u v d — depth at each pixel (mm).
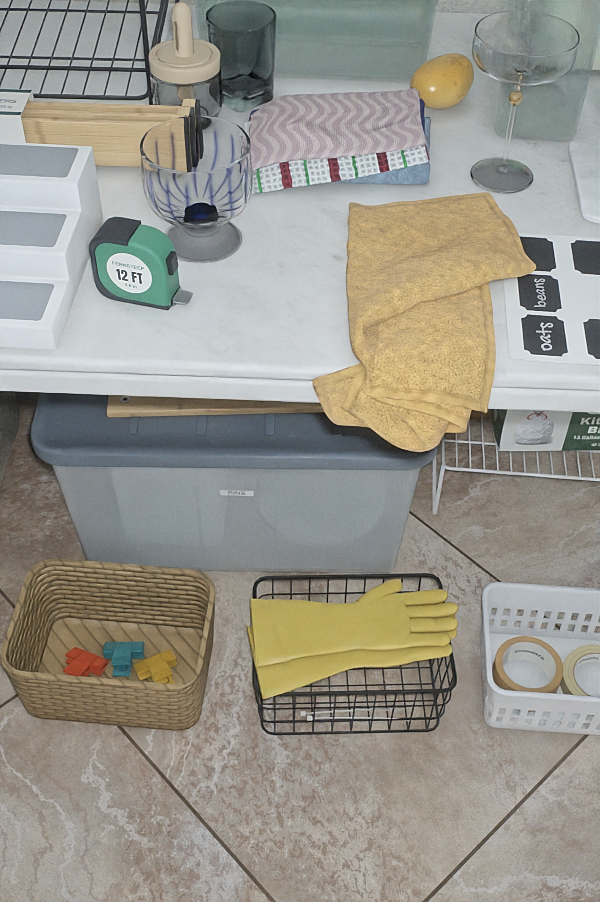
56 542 1710
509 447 1669
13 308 926
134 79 1282
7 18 1396
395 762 1447
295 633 1423
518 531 1740
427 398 887
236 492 1501
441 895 1322
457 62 1209
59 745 1458
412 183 1116
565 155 1171
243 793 1413
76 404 1485
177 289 978
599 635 1577
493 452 1867
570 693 1500
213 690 1522
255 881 1331
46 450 1416
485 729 1485
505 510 1772
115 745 1459
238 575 1668
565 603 1531
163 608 1559
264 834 1373
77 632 1584
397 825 1385
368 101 1162
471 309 948
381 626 1431
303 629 1428
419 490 1801
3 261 946
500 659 1506
